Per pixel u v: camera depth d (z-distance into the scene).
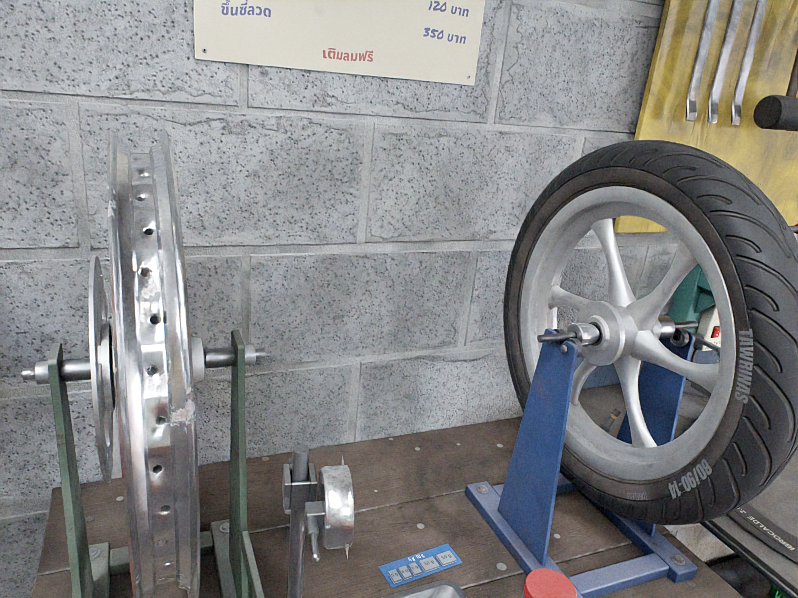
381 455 1.079
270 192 0.888
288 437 1.059
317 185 0.911
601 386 1.302
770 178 1.230
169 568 0.483
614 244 0.813
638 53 1.041
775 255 0.587
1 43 0.706
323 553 0.848
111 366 0.565
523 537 0.873
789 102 1.063
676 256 0.714
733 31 1.015
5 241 0.782
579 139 1.063
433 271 1.044
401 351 1.082
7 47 0.709
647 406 0.902
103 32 0.739
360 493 0.976
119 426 0.388
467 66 0.927
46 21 0.714
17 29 0.707
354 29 0.845
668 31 1.008
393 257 1.005
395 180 0.957
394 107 0.912
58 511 0.878
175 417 0.414
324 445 1.095
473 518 0.944
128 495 0.398
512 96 0.981
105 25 0.737
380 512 0.938
